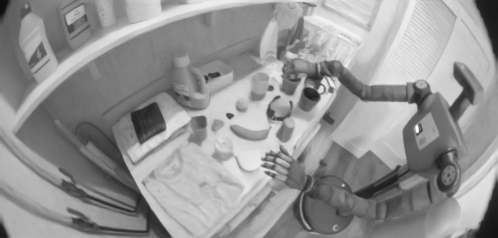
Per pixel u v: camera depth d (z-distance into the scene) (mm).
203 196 519
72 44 249
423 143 339
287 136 662
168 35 657
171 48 716
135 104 721
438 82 692
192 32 745
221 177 561
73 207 261
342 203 438
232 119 752
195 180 553
